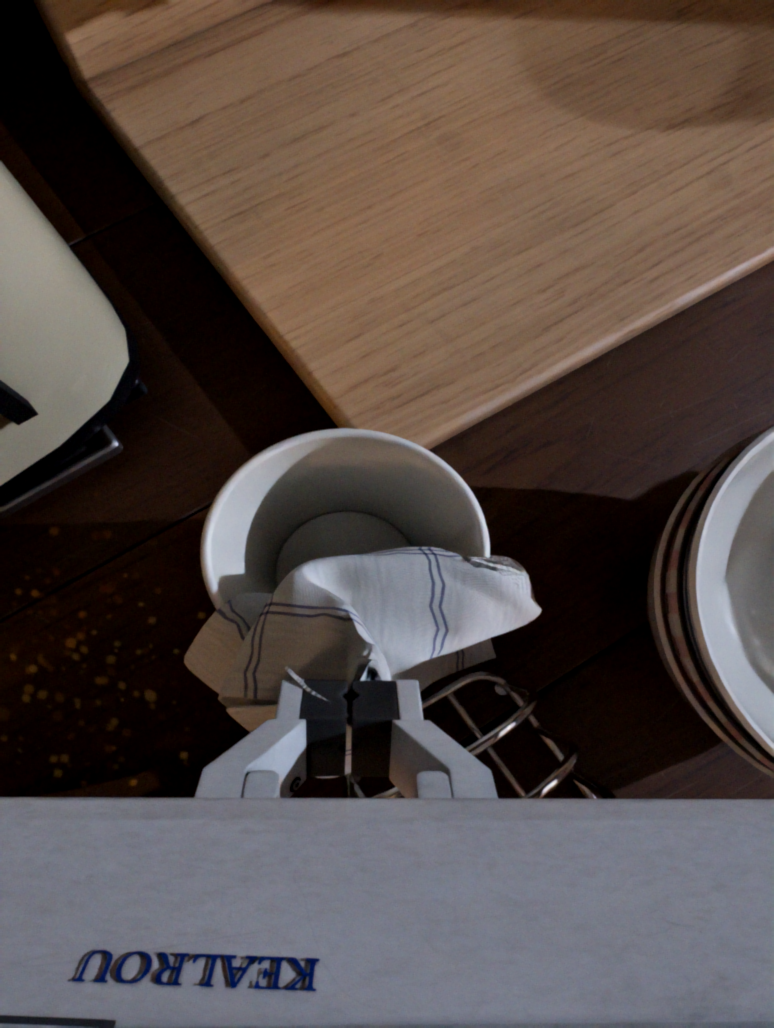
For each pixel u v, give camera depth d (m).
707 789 0.275
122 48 0.291
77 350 0.226
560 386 0.305
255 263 0.286
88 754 0.267
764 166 0.306
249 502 0.224
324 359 0.280
